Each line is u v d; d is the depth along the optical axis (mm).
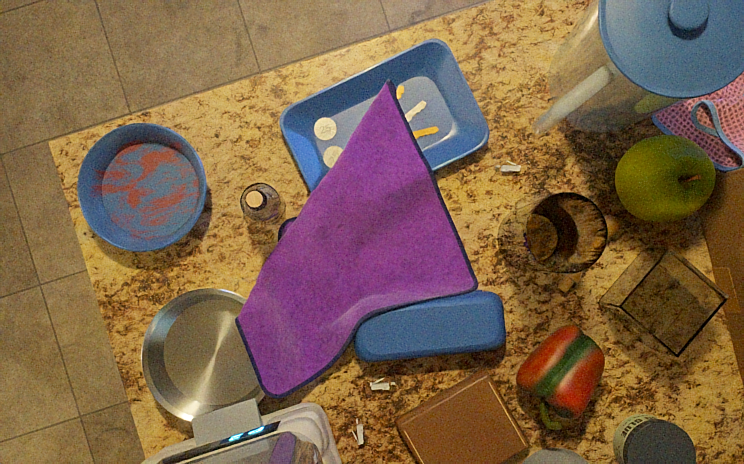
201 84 1764
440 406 825
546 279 850
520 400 846
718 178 787
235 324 846
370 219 835
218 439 784
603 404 846
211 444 741
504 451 823
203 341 846
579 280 837
